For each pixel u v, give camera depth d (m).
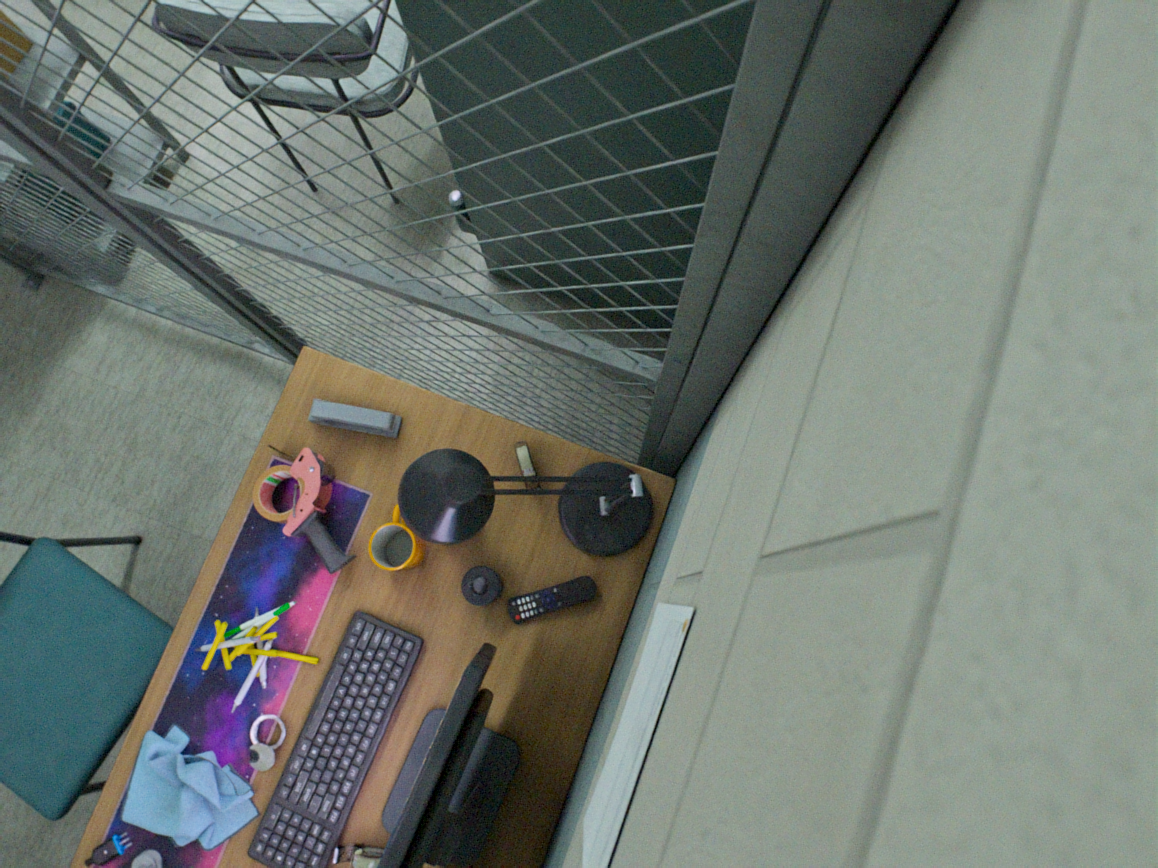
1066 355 0.131
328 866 1.290
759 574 0.337
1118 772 0.085
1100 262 0.130
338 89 1.825
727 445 0.704
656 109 0.514
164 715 1.345
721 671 0.344
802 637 0.234
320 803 1.293
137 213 1.221
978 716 0.119
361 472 1.437
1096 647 0.096
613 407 2.221
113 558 2.140
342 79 1.913
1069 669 0.100
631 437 2.202
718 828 0.250
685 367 0.960
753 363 0.735
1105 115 0.148
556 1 1.115
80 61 1.911
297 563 1.401
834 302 0.393
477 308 1.090
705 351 0.854
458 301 1.092
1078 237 0.142
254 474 1.438
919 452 0.189
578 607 1.381
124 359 2.268
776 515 0.346
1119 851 0.080
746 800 0.230
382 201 2.370
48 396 2.245
